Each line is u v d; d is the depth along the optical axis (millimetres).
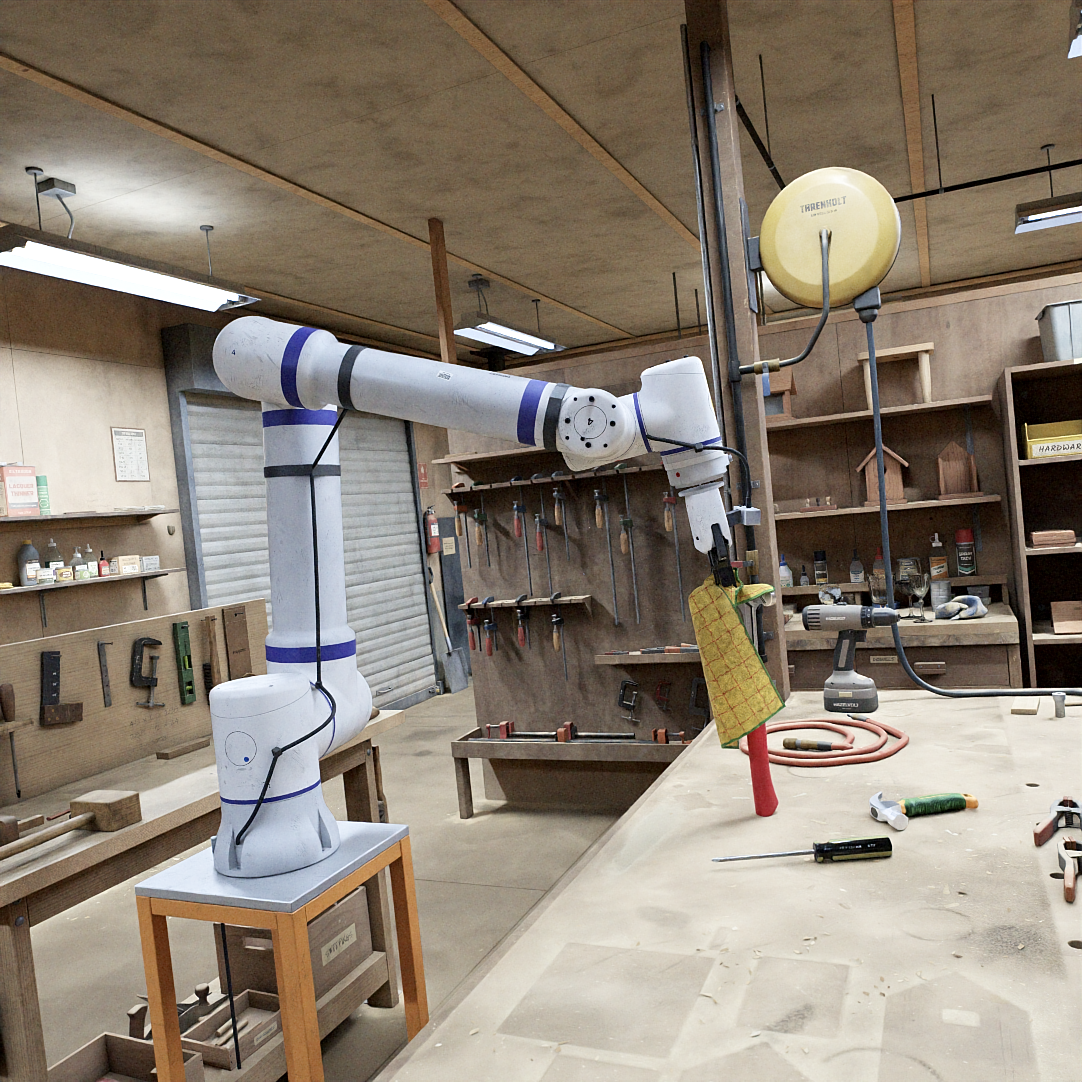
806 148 4045
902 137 4021
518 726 4450
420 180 3981
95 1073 2123
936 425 3626
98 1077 2130
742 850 1385
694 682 4059
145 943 1400
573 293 6341
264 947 2657
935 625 3173
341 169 3772
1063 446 3085
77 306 4720
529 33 2847
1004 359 3513
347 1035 2543
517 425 1349
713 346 2366
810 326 3795
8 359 4340
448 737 5992
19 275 4426
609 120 3553
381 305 6140
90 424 4739
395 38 2798
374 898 2662
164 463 5174
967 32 3107
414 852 3935
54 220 4005
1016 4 2946
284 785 1414
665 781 1767
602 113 3483
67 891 1737
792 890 1228
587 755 4016
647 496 4110
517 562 4393
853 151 4136
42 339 4517
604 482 4137
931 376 3621
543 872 3575
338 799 4833
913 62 3271
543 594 4349
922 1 2875
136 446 4997
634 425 1411
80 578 4378
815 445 3819
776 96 3479
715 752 1933
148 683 2428
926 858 1287
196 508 5251
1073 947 1023
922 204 5005
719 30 2271
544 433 1336
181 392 5215
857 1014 924
